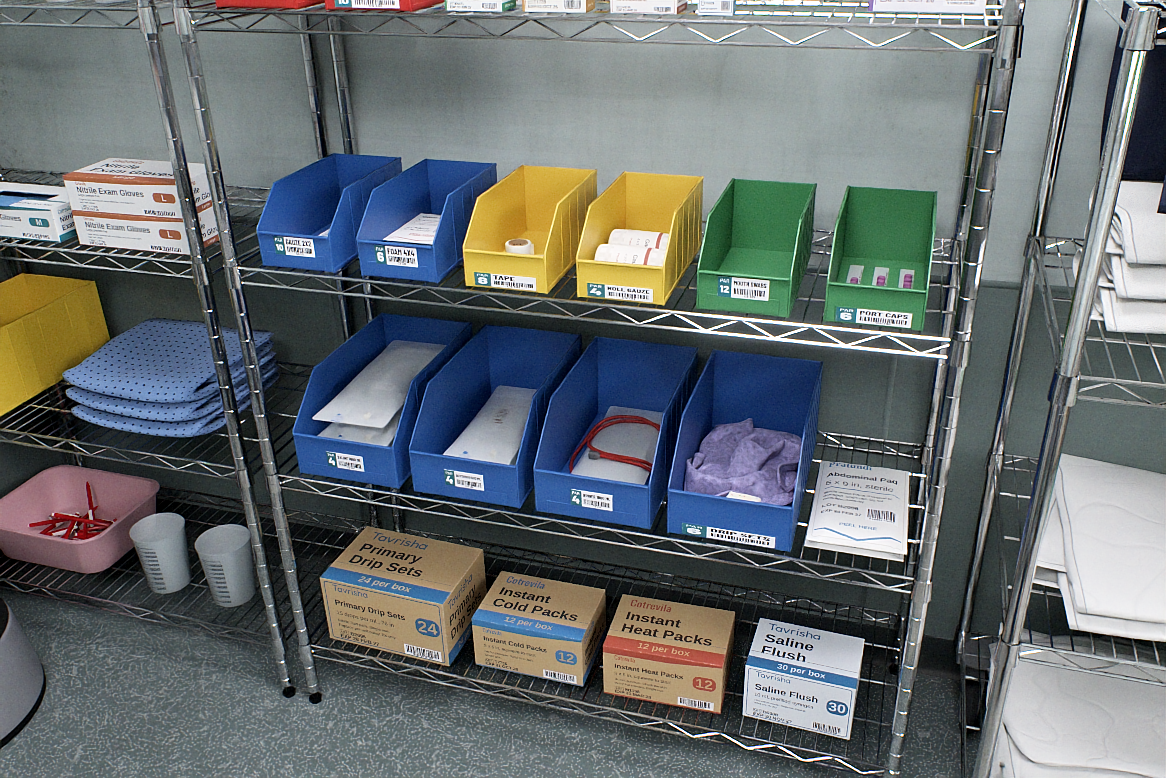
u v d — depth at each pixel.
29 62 2.258
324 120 2.090
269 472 1.948
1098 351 1.842
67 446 2.781
